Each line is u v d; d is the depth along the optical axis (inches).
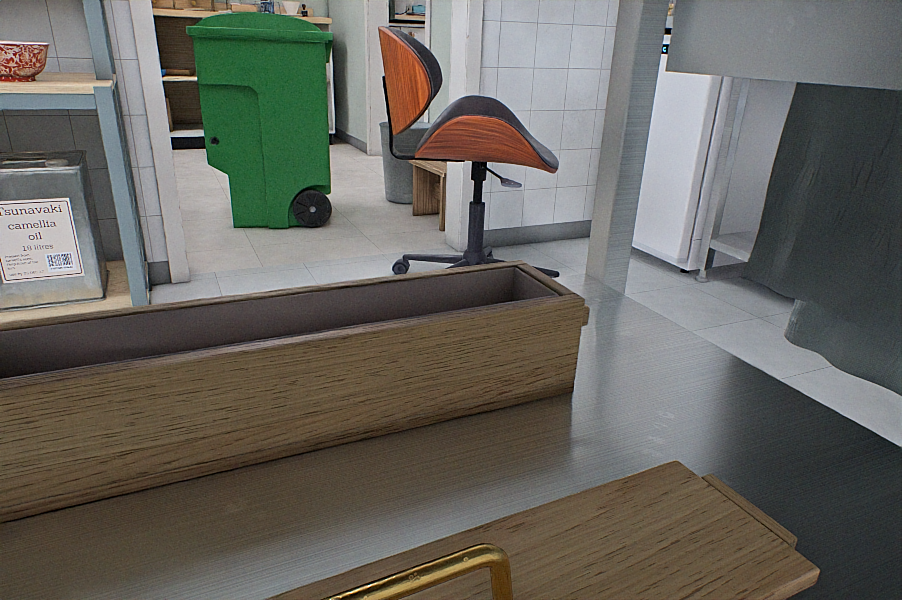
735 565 12.68
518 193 97.50
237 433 15.93
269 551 13.76
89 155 71.89
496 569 10.97
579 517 13.77
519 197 97.84
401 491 15.71
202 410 15.31
